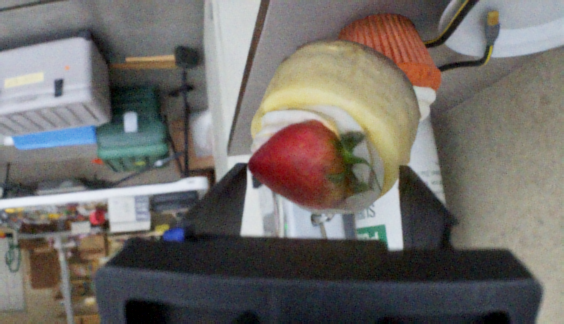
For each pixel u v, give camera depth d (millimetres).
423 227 131
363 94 167
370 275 83
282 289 83
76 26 1847
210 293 85
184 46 2253
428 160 472
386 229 465
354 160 163
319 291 82
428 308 80
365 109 165
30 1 1560
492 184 447
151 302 104
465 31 261
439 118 548
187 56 2254
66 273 5544
